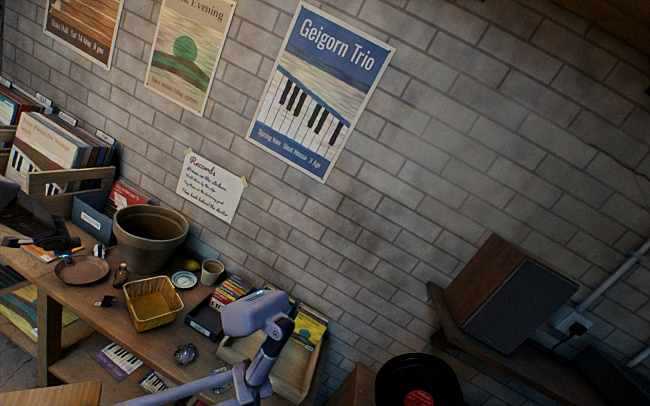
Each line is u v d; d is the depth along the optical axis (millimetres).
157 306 824
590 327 828
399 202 857
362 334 1037
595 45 628
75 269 786
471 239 838
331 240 951
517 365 648
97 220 906
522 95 697
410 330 983
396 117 787
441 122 763
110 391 920
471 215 817
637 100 638
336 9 740
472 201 805
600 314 809
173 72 902
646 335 793
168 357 706
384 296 967
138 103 973
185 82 903
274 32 795
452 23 688
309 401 794
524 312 614
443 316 708
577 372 803
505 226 803
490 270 675
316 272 1004
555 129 701
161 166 1029
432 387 773
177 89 917
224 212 1017
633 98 639
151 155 1025
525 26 652
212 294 910
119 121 1015
